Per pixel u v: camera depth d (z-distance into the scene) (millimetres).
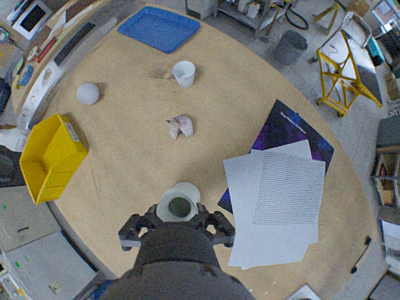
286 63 1183
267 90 340
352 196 303
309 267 297
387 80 1027
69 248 1073
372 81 526
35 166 327
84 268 1018
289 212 316
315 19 1163
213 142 339
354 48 551
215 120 342
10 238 485
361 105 1125
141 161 345
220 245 322
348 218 298
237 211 324
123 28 363
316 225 301
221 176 333
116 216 340
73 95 372
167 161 342
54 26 384
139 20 375
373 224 277
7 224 530
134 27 373
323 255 296
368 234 277
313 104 1171
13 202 746
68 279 751
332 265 287
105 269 1169
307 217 310
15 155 1102
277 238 313
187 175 337
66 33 362
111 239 336
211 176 335
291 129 330
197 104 347
